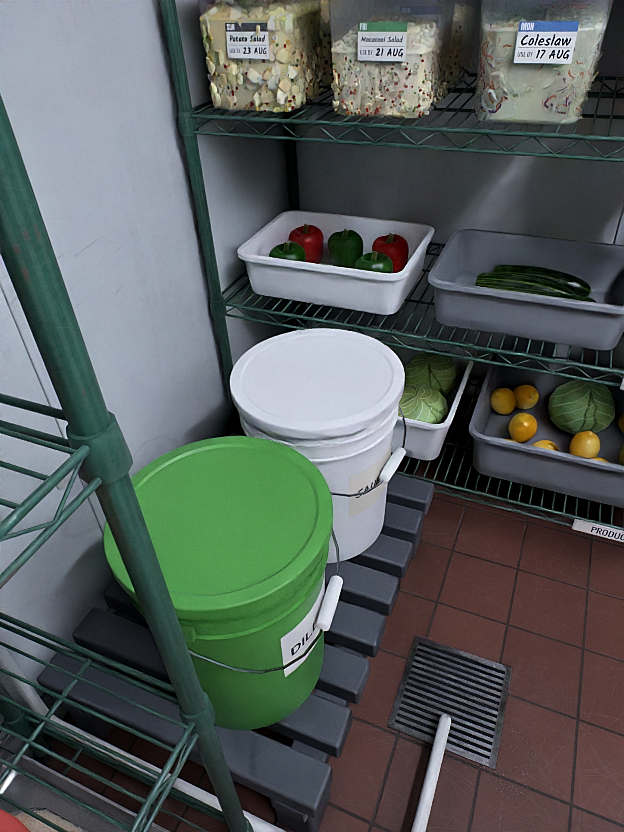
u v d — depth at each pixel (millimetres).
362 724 1124
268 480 855
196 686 589
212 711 634
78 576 1127
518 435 1415
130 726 969
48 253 307
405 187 1472
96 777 571
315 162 1523
